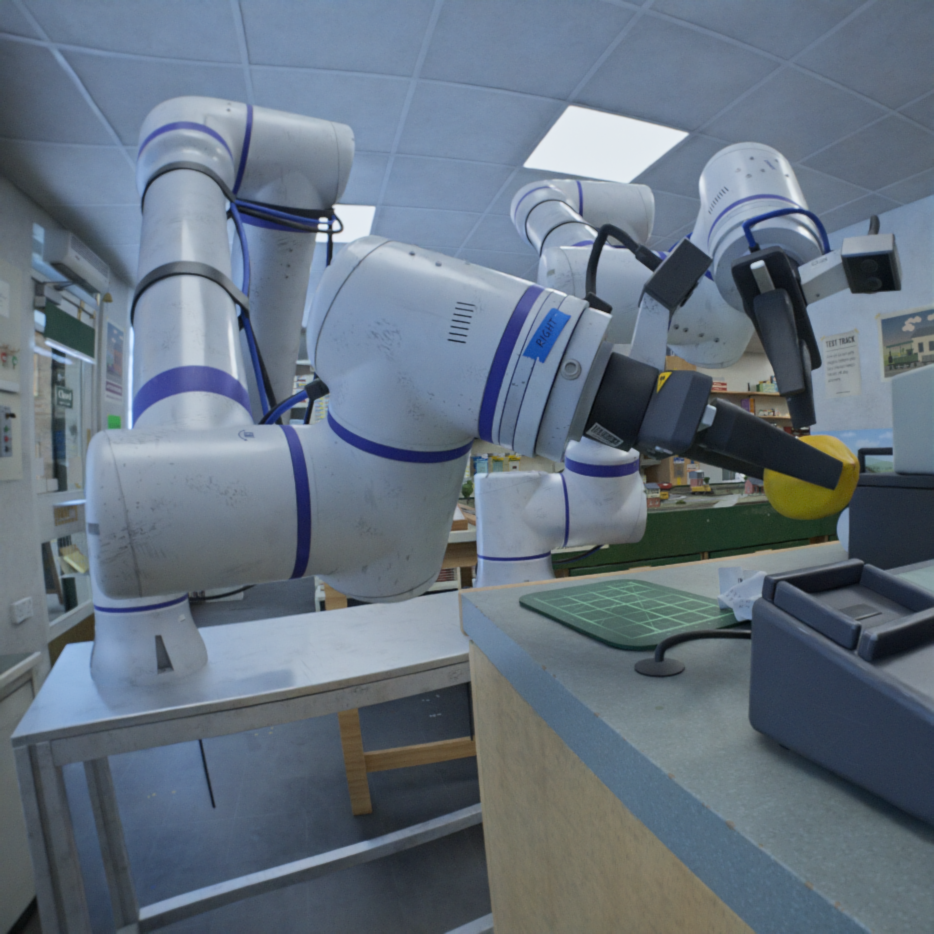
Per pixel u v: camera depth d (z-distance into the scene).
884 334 3.143
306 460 0.332
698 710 0.277
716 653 0.359
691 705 0.284
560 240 0.693
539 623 0.442
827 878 0.147
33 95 1.551
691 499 2.482
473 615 0.507
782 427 8.383
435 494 0.372
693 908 0.201
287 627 1.086
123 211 2.467
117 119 1.741
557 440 0.328
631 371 0.334
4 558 1.988
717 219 0.481
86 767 0.871
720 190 0.495
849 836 0.165
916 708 0.164
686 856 0.206
